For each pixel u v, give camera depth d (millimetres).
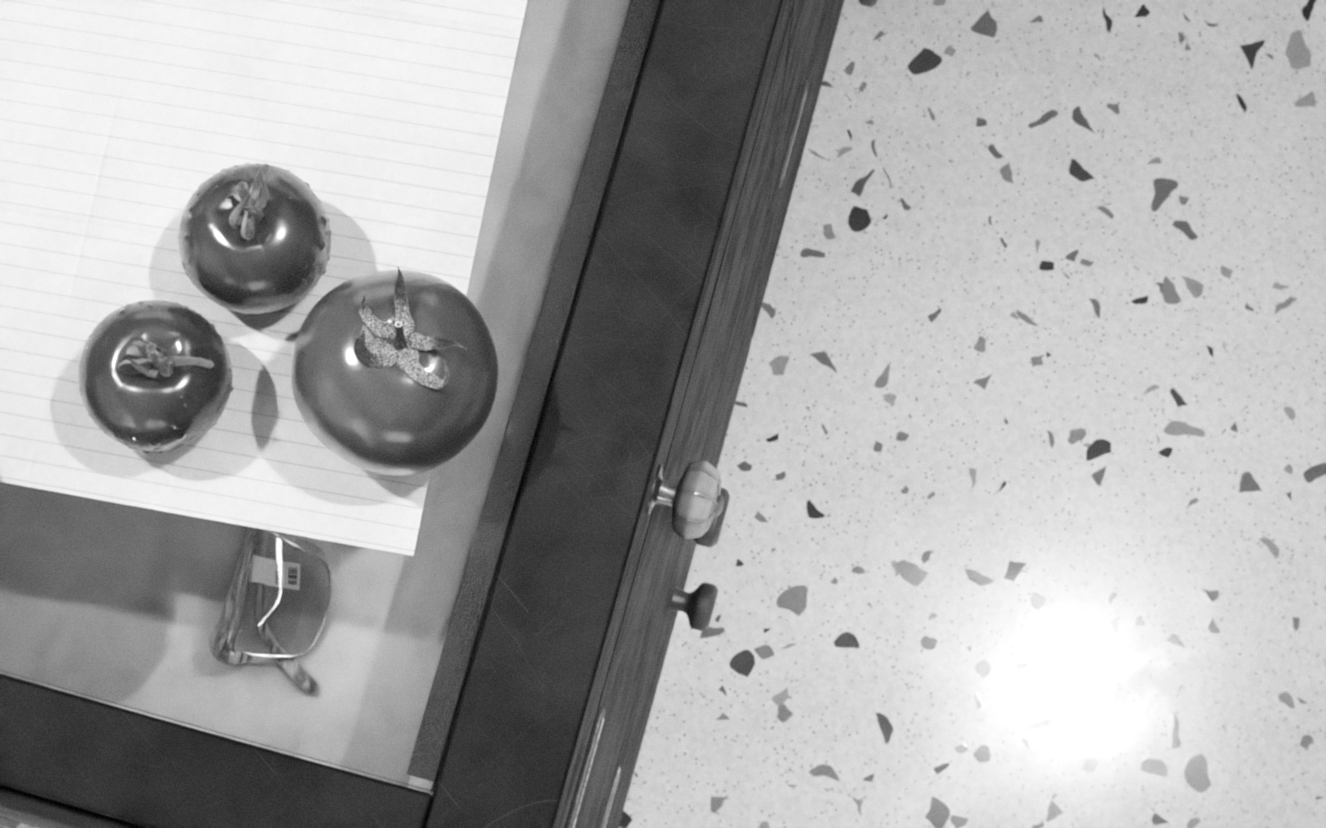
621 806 1670
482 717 952
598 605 961
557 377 979
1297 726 1823
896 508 1860
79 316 986
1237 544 1852
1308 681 1830
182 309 945
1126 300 1891
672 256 989
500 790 946
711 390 1363
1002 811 1813
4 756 950
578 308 985
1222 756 1819
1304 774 1816
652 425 975
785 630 1841
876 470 1866
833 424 1873
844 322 1889
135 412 930
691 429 1257
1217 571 1848
